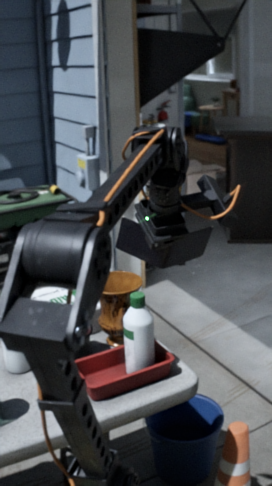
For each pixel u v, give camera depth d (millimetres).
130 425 2077
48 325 466
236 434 1371
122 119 2857
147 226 957
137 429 2052
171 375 1185
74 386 534
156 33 2806
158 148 792
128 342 1141
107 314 1269
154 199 915
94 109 2943
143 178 724
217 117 4200
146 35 2780
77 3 2849
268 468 1799
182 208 956
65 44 3140
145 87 2879
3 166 3607
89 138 3086
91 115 2990
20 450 968
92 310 499
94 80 2864
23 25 3364
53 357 472
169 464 1696
